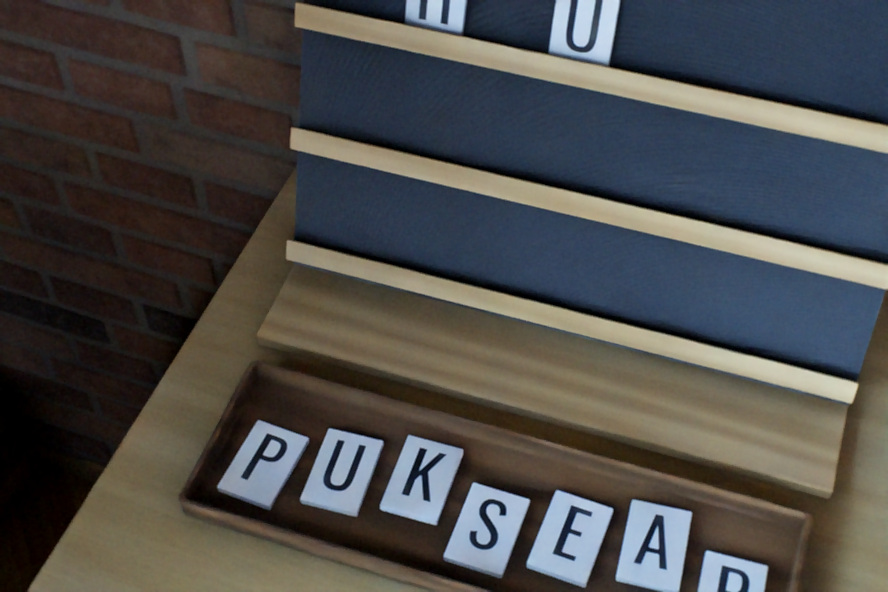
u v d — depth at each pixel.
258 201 1.323
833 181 0.890
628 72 0.883
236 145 1.275
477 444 0.964
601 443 0.968
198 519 0.934
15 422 1.913
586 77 0.894
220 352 1.026
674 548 0.901
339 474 0.942
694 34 0.872
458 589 0.879
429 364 1.001
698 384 0.985
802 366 0.964
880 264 0.892
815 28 0.845
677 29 0.874
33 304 1.650
